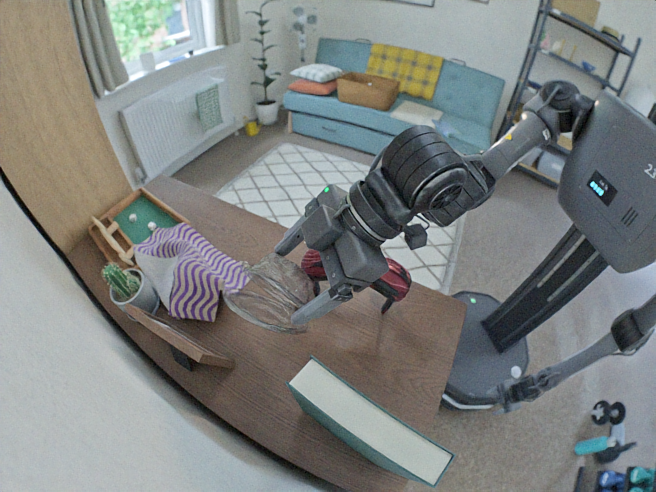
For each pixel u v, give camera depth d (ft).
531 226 5.942
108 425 0.378
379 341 1.551
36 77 0.994
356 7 7.160
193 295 1.394
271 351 1.485
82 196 1.863
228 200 6.009
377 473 1.059
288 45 8.542
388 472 1.060
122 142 4.940
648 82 3.527
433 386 1.366
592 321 4.120
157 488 0.297
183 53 5.653
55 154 1.454
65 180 1.637
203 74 5.745
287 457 1.105
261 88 8.536
